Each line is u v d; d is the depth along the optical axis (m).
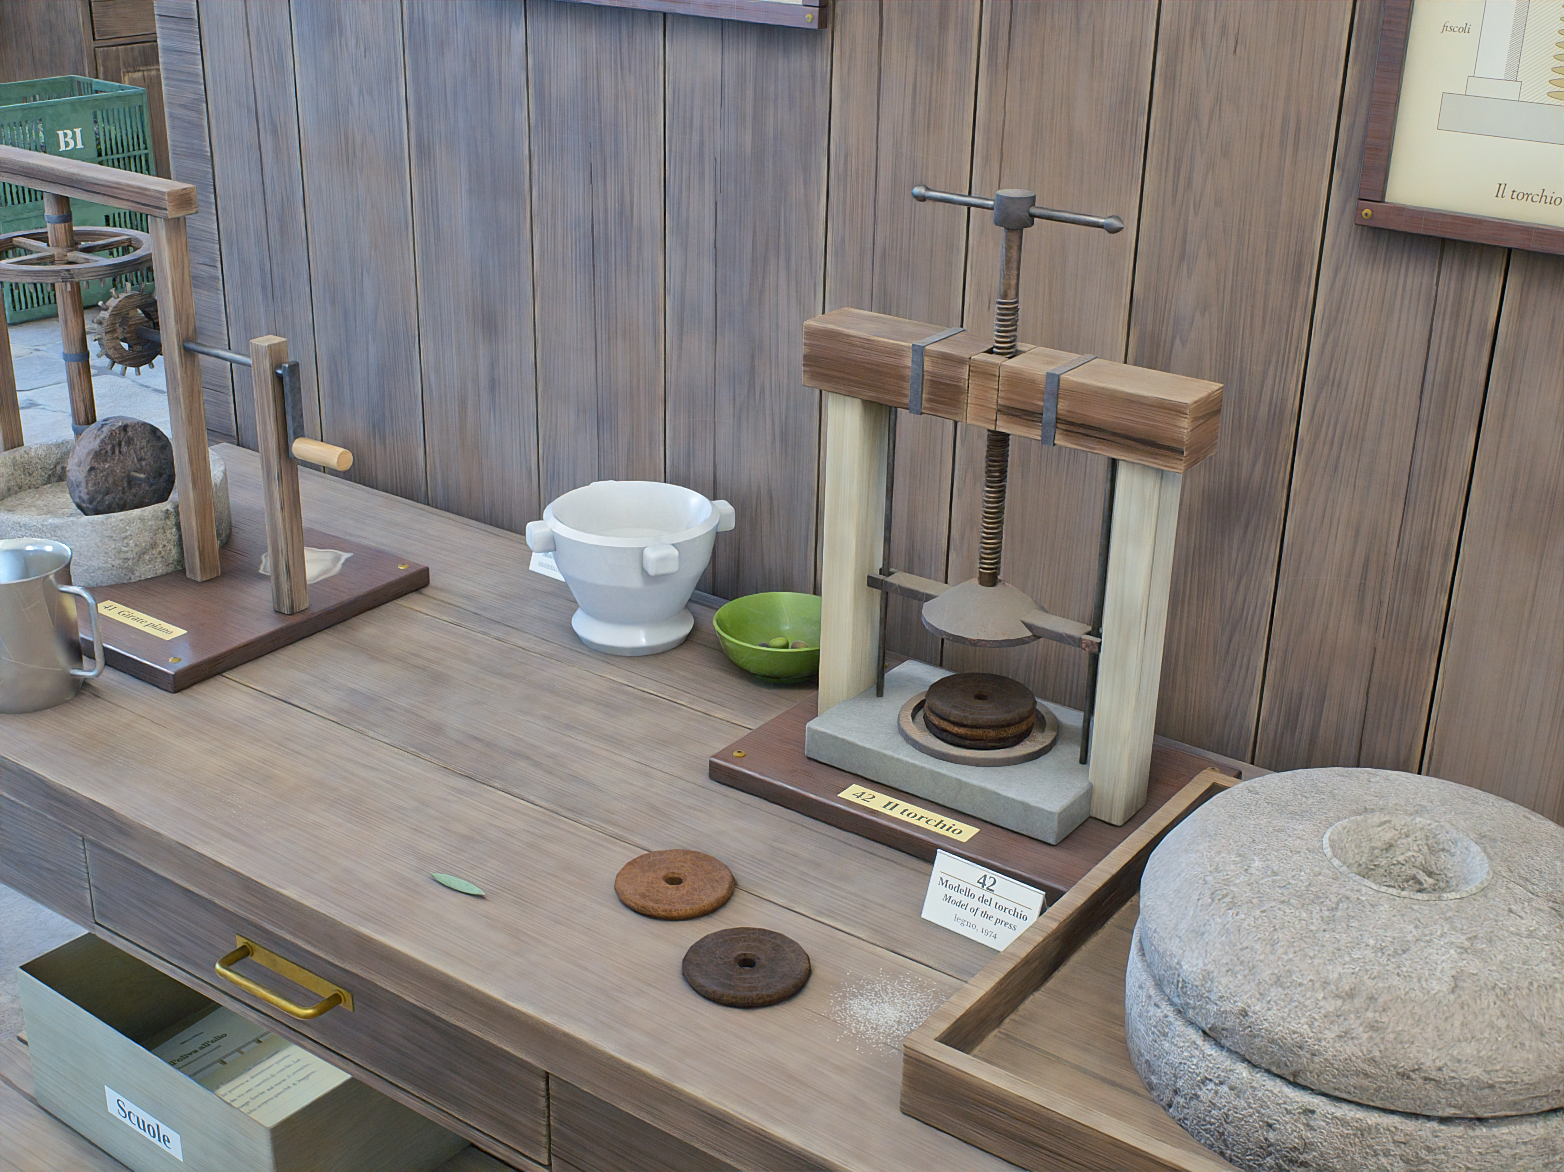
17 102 5.701
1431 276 1.349
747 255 1.695
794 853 1.404
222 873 1.380
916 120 1.552
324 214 2.000
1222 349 1.458
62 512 1.871
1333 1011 1.025
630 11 1.687
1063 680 1.637
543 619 1.774
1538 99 1.262
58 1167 1.933
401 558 1.848
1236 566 1.508
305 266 2.043
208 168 2.083
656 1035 1.201
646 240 1.757
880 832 1.414
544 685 1.648
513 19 1.768
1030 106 1.489
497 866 1.379
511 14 1.768
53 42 6.024
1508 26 1.259
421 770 1.506
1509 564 1.380
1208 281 1.448
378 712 1.595
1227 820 1.168
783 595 1.726
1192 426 1.275
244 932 1.449
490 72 1.805
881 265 1.615
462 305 1.923
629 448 1.849
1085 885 1.279
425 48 1.844
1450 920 1.064
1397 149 1.325
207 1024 2.147
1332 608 1.471
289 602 1.715
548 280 1.844
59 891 1.599
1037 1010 1.214
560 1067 1.218
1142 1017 1.141
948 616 1.421
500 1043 1.247
